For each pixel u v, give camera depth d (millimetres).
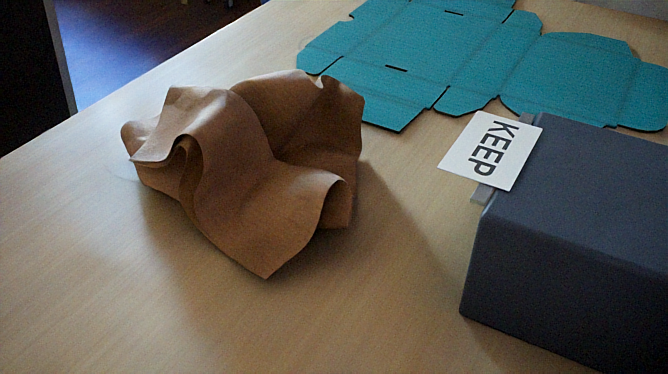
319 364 337
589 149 371
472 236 421
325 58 610
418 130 521
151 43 2322
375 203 445
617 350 324
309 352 343
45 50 1589
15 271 382
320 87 452
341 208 389
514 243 320
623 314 311
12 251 395
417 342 351
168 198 441
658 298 297
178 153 430
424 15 700
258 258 382
